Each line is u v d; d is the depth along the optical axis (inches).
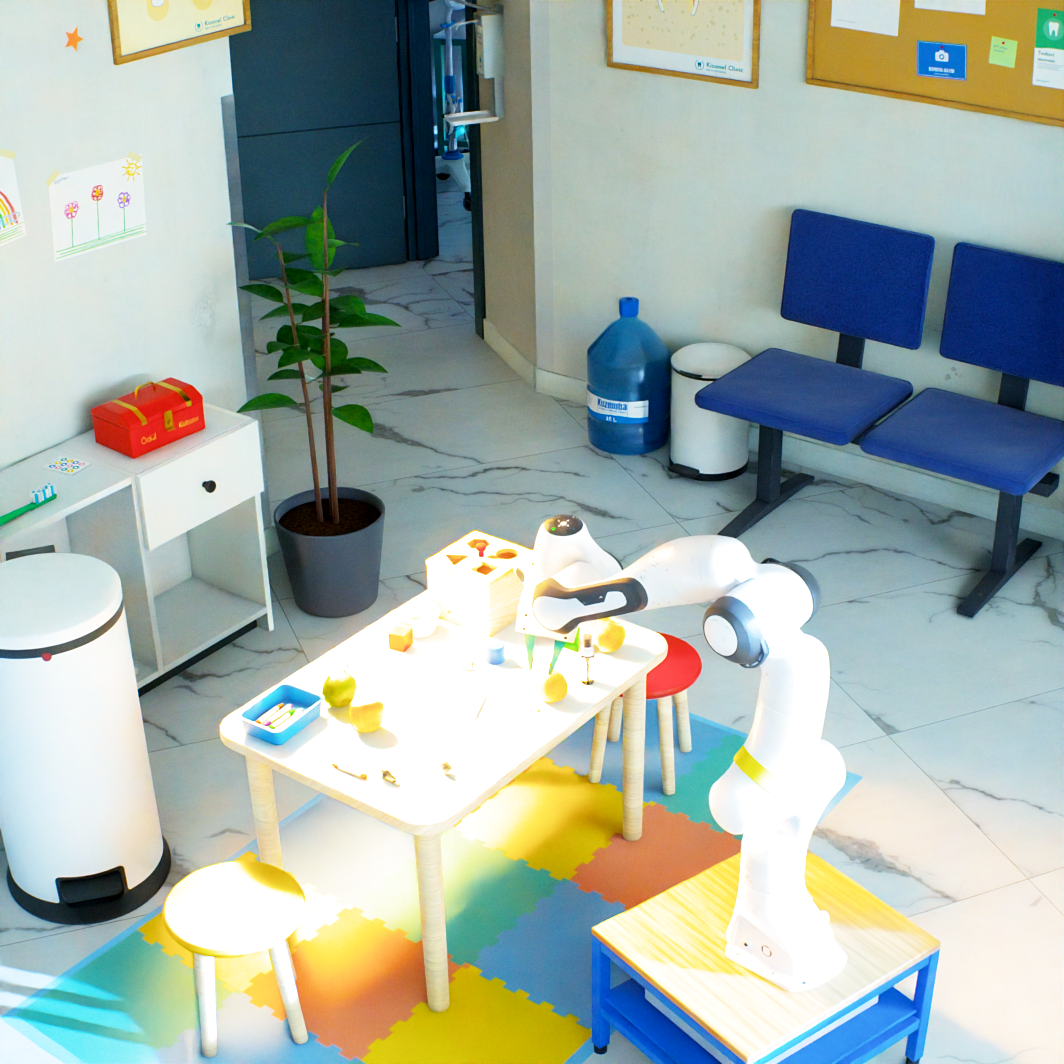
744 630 104.07
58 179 156.50
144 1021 128.32
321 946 136.18
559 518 119.29
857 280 194.09
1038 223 181.98
